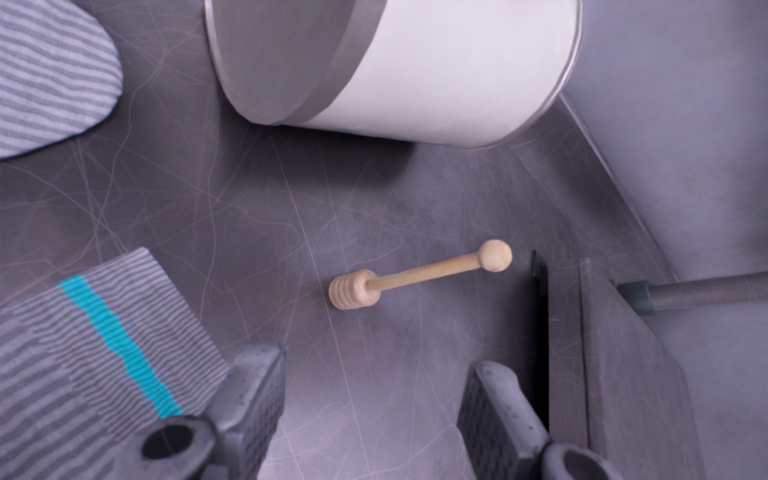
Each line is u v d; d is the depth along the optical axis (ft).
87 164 0.444
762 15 0.940
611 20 1.034
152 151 0.500
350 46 0.372
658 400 1.235
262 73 0.503
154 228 0.478
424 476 0.692
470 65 0.503
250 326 0.533
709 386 1.819
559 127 1.271
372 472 0.615
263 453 0.284
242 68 0.544
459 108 0.580
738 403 1.712
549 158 1.399
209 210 0.535
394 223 0.819
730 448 1.654
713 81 1.103
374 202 0.791
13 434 0.339
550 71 0.657
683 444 1.319
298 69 0.434
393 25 0.380
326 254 0.664
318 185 0.692
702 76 1.099
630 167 1.449
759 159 1.281
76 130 0.438
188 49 0.576
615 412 0.921
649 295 1.393
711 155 1.315
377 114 0.508
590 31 1.072
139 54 0.521
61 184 0.422
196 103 0.563
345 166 0.756
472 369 0.332
